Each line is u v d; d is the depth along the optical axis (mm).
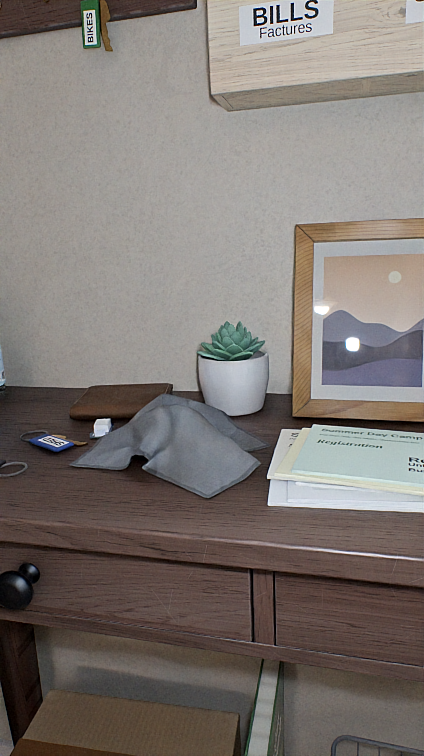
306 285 564
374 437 466
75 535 380
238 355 569
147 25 610
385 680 762
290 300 653
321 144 599
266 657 417
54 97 657
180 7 586
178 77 617
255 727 591
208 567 406
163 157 645
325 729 810
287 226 631
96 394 637
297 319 567
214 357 582
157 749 705
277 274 648
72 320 731
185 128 630
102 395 631
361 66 496
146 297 697
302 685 799
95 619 450
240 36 514
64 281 719
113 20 612
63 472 465
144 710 764
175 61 613
